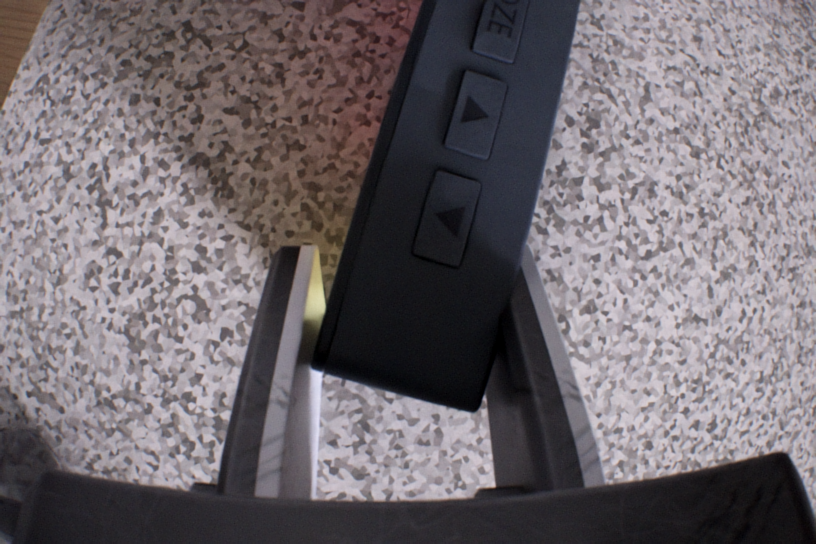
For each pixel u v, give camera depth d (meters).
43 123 0.143
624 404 0.163
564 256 0.162
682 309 0.166
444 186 0.093
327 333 0.091
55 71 0.143
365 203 0.092
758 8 0.178
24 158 0.141
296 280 0.098
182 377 0.147
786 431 0.172
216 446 0.147
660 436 0.164
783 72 0.177
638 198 0.165
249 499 0.051
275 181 0.152
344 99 0.155
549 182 0.162
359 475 0.152
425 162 0.094
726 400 0.168
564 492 0.052
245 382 0.078
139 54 0.148
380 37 0.157
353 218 0.092
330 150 0.154
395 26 0.158
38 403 0.139
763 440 0.170
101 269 0.144
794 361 0.173
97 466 0.141
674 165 0.168
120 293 0.145
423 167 0.094
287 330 0.087
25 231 0.141
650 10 0.170
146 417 0.144
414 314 0.093
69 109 0.144
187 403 0.146
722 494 0.051
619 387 0.163
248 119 0.151
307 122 0.154
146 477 0.143
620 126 0.166
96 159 0.145
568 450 0.069
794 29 0.180
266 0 0.153
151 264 0.147
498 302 0.095
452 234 0.093
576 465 0.067
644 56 0.168
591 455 0.068
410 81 0.094
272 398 0.075
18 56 0.383
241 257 0.150
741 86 0.174
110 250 0.145
